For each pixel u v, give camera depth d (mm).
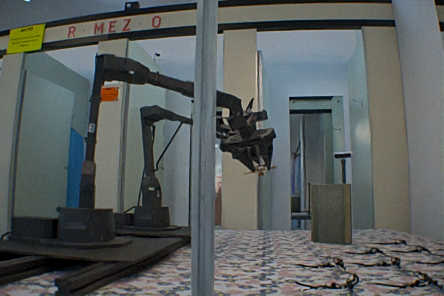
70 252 647
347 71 2891
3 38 2269
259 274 678
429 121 1494
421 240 1138
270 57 3055
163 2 2818
